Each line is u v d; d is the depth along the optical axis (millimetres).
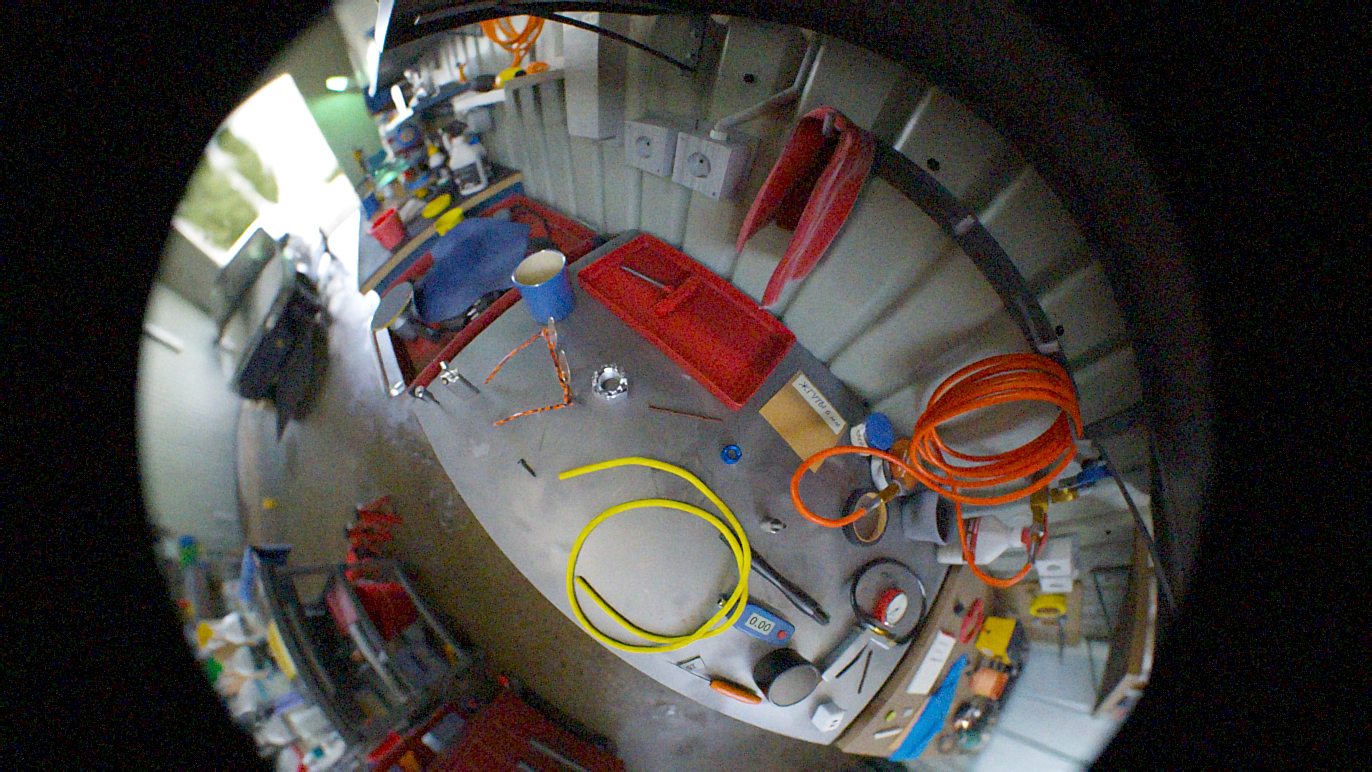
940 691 206
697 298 446
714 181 265
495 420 346
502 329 392
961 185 101
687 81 176
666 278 453
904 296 255
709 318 435
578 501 330
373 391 1092
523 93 263
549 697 758
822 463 384
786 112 170
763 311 426
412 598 694
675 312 431
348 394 1040
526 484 326
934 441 308
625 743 696
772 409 399
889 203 181
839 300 333
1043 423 144
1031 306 106
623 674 871
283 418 761
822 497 367
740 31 85
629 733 729
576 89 200
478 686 689
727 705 248
